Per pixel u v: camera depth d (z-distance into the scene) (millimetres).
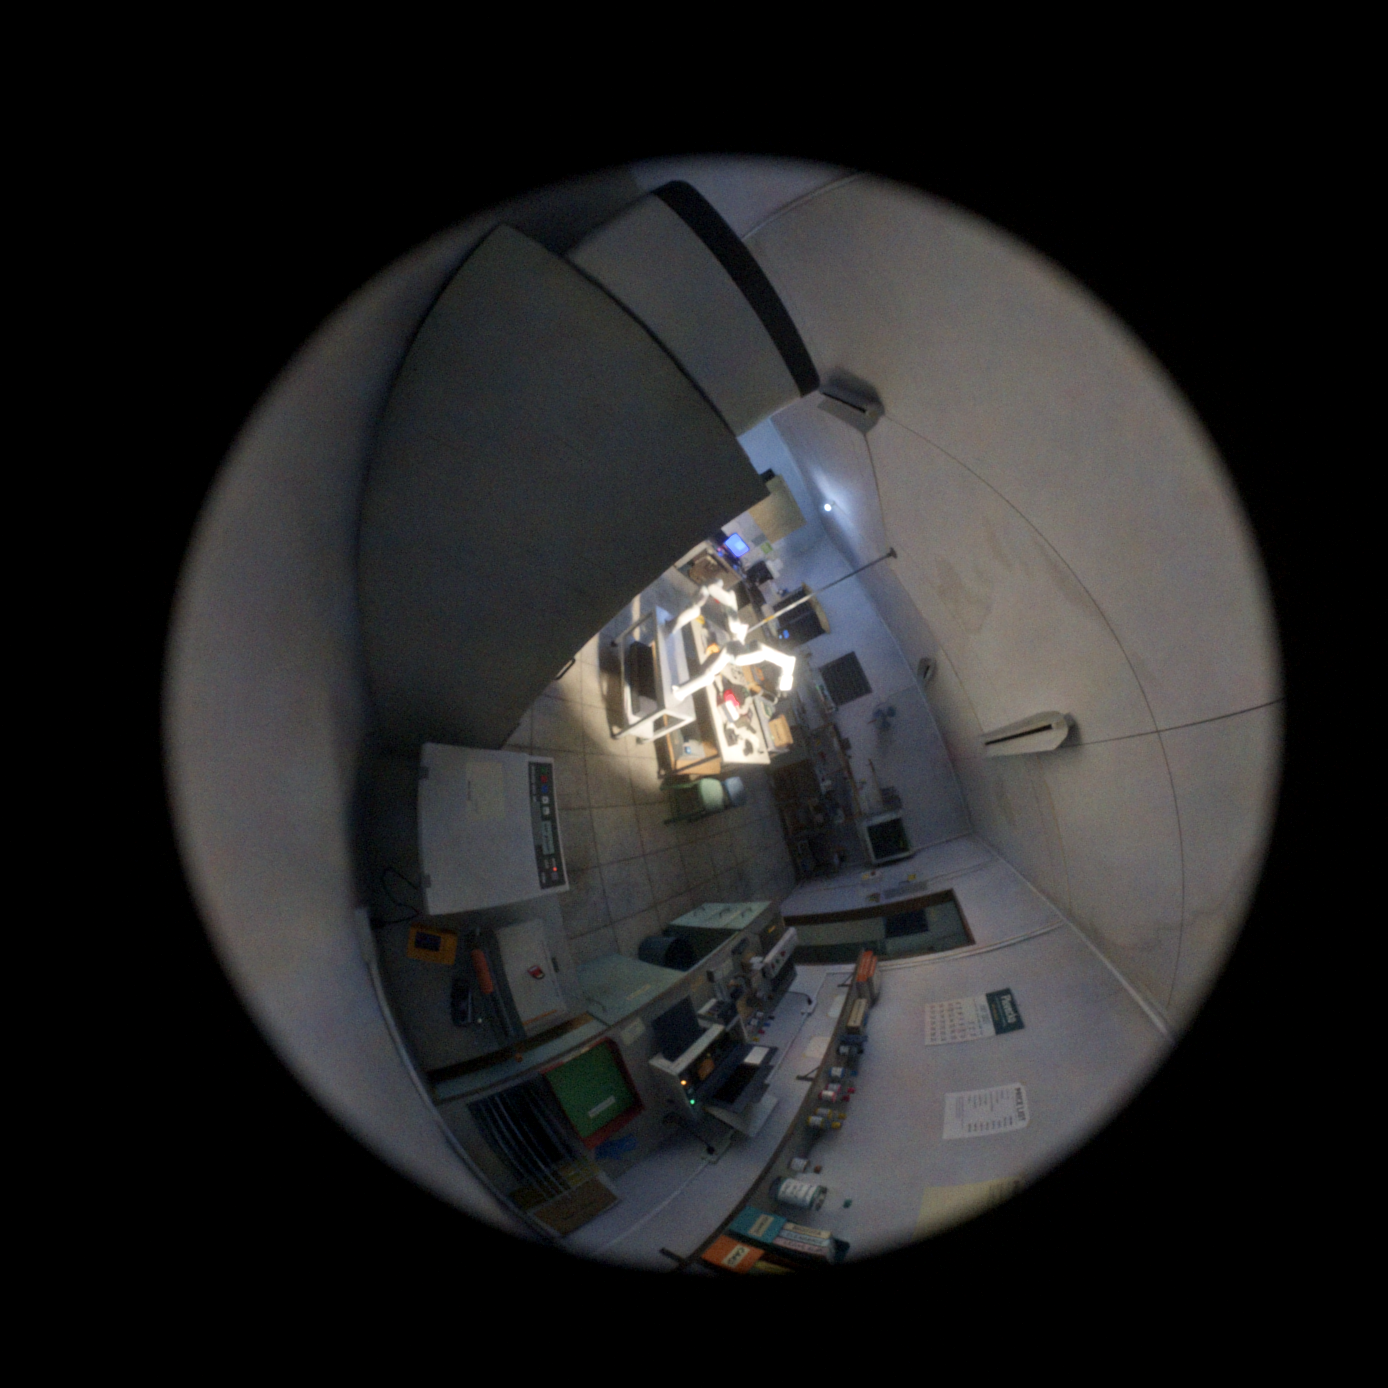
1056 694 768
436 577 263
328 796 192
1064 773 806
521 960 580
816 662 4701
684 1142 341
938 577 1550
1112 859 439
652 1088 500
